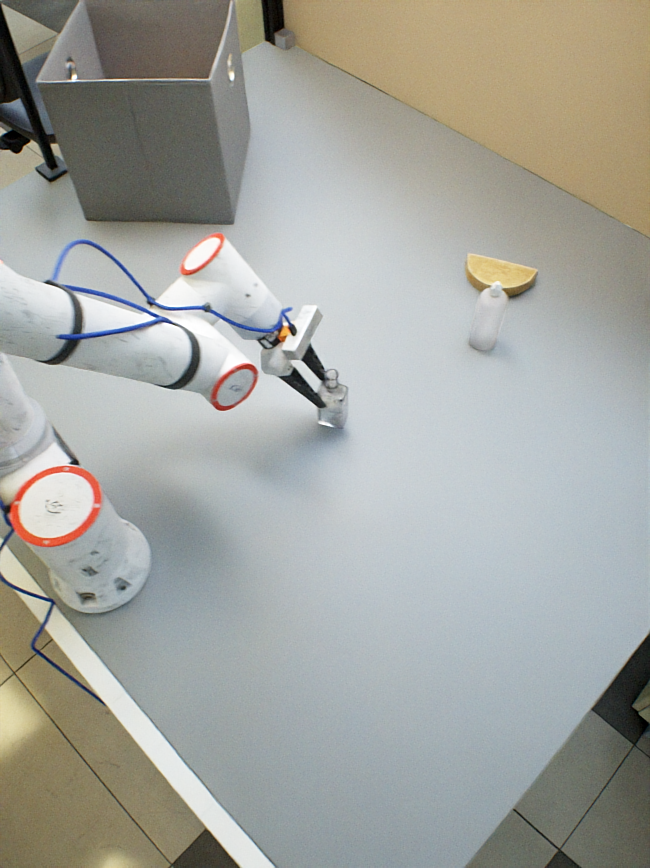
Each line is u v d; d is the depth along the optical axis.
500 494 1.158
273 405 1.263
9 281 0.648
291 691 1.004
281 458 1.204
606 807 1.593
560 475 1.173
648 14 1.160
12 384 0.895
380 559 1.103
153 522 1.147
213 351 0.916
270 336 1.073
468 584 1.079
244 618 1.060
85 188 1.454
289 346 1.036
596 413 1.236
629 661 1.768
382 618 1.055
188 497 1.169
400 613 1.058
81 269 1.451
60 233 1.509
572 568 1.089
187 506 1.161
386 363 1.306
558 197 1.529
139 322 0.802
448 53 1.533
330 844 0.903
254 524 1.140
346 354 1.320
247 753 0.963
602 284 1.394
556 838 1.564
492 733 0.968
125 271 0.953
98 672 1.028
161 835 1.592
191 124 1.316
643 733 1.668
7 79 1.930
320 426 1.236
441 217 1.506
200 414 1.256
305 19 1.779
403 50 1.618
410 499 1.157
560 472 1.176
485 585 1.078
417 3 1.504
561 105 1.414
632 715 1.700
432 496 1.159
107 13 1.451
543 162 1.535
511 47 1.410
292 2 1.772
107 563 1.000
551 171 1.534
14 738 1.708
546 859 1.542
